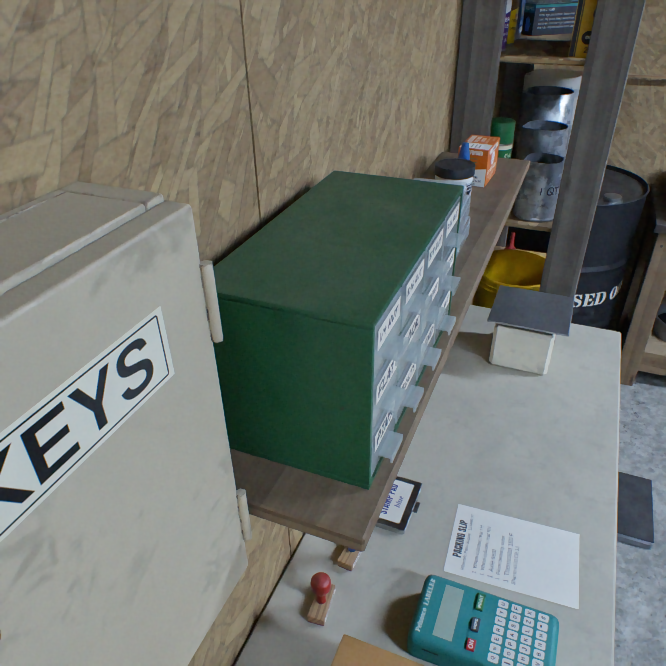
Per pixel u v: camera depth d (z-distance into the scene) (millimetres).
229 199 574
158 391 363
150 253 330
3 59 328
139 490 366
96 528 334
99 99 398
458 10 1273
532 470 1102
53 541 304
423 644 791
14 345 257
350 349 460
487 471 1102
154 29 433
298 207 633
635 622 1807
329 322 454
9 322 252
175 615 441
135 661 402
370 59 848
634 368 2693
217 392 432
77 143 388
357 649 670
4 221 330
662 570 1953
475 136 1219
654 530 2084
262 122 603
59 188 382
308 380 496
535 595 892
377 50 867
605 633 843
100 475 328
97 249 305
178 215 347
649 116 2558
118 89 412
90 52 383
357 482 540
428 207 627
